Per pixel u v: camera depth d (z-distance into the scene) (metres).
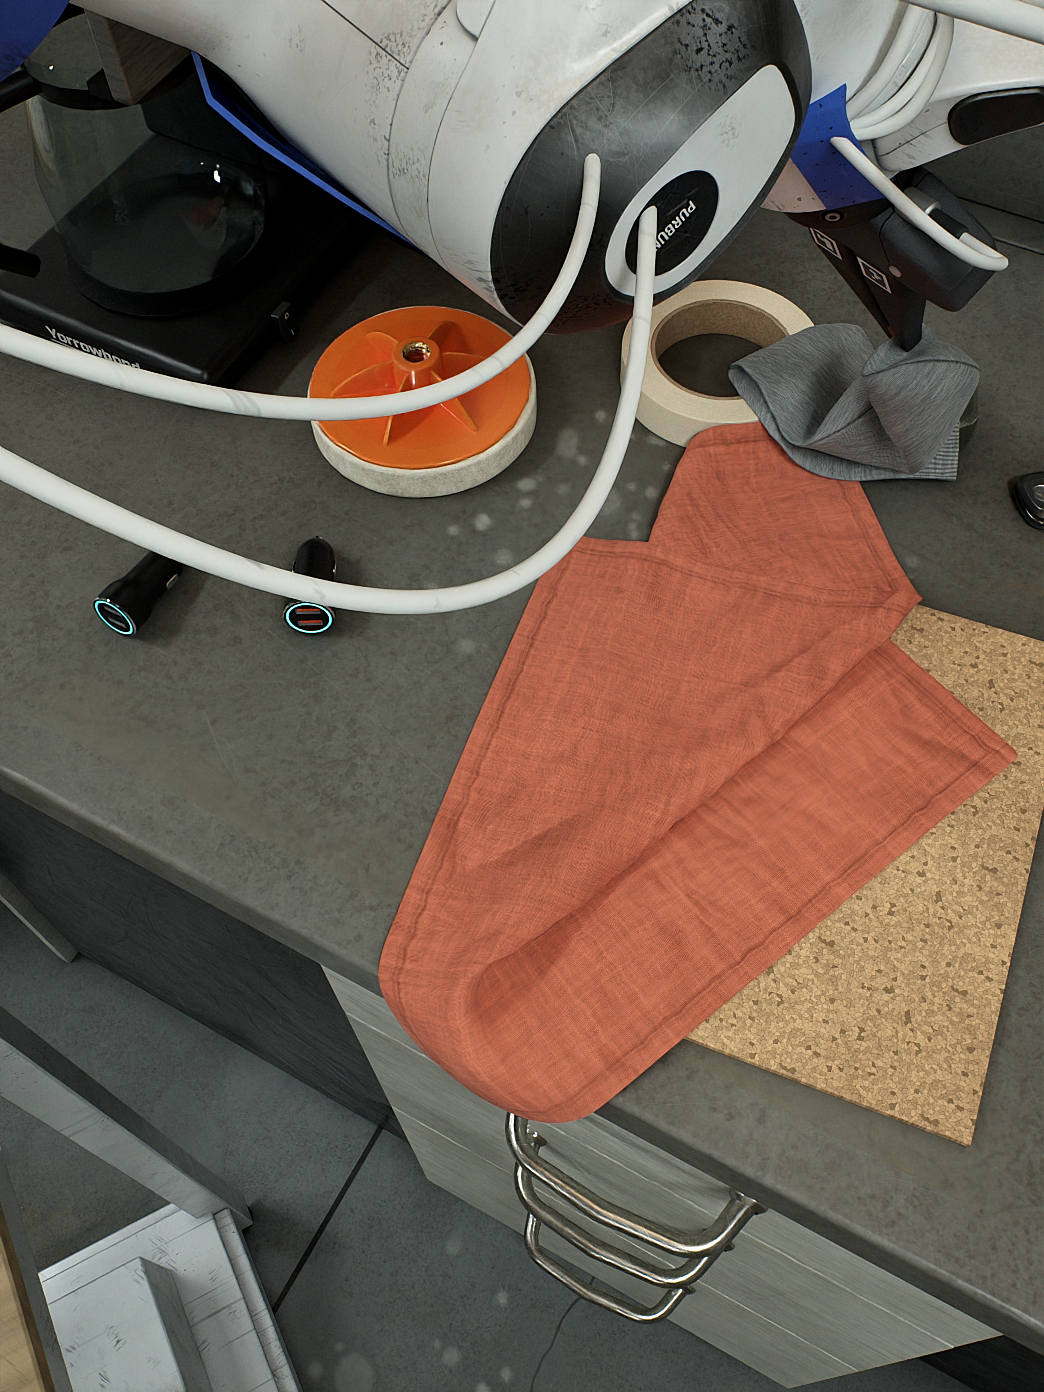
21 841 1.043
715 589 0.644
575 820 0.571
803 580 0.645
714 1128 0.513
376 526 0.680
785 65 0.329
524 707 0.617
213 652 0.640
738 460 0.684
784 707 0.597
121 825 0.591
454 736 0.611
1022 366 0.729
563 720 0.606
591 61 0.313
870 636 0.614
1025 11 0.205
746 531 0.667
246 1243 1.333
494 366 0.276
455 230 0.344
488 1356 1.271
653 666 0.622
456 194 0.336
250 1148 1.383
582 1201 0.628
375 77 0.345
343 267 0.788
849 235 0.493
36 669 0.638
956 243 0.398
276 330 0.738
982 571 0.654
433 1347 1.277
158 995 1.397
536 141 0.318
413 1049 0.764
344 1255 1.324
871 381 0.605
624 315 0.368
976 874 0.563
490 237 0.335
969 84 0.385
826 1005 0.534
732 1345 1.110
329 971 0.701
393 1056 0.810
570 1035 0.530
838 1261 0.644
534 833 0.574
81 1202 1.358
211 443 0.714
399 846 0.582
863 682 0.614
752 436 0.682
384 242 0.799
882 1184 0.500
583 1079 0.524
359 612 0.651
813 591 0.639
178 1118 1.402
